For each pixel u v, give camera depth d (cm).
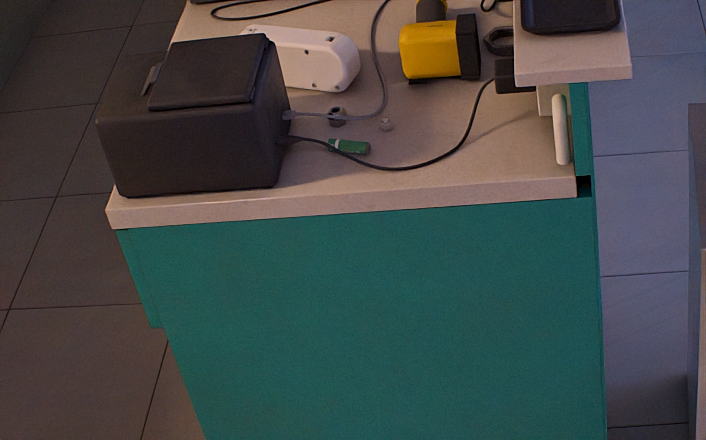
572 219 139.5
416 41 150.8
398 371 157.4
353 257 146.1
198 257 148.5
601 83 306.2
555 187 136.9
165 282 151.6
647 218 264.7
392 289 148.7
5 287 282.9
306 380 160.1
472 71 151.7
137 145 140.5
